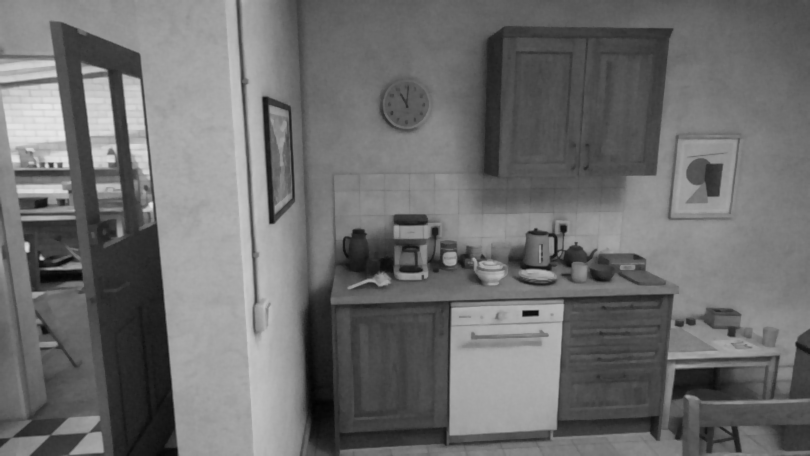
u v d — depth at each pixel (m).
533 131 2.689
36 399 3.142
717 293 3.339
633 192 3.155
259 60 1.672
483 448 2.750
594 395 2.734
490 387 2.652
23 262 3.040
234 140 1.296
